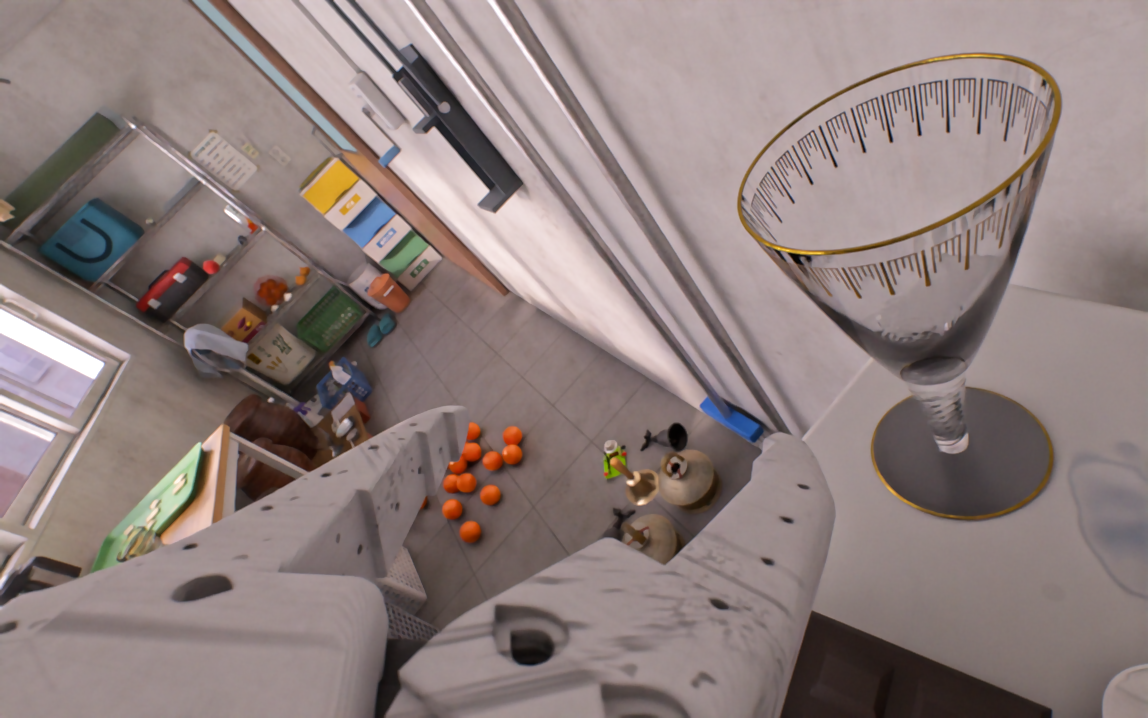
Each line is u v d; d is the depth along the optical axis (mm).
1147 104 236
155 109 3035
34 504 1760
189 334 2953
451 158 1329
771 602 57
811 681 193
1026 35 248
